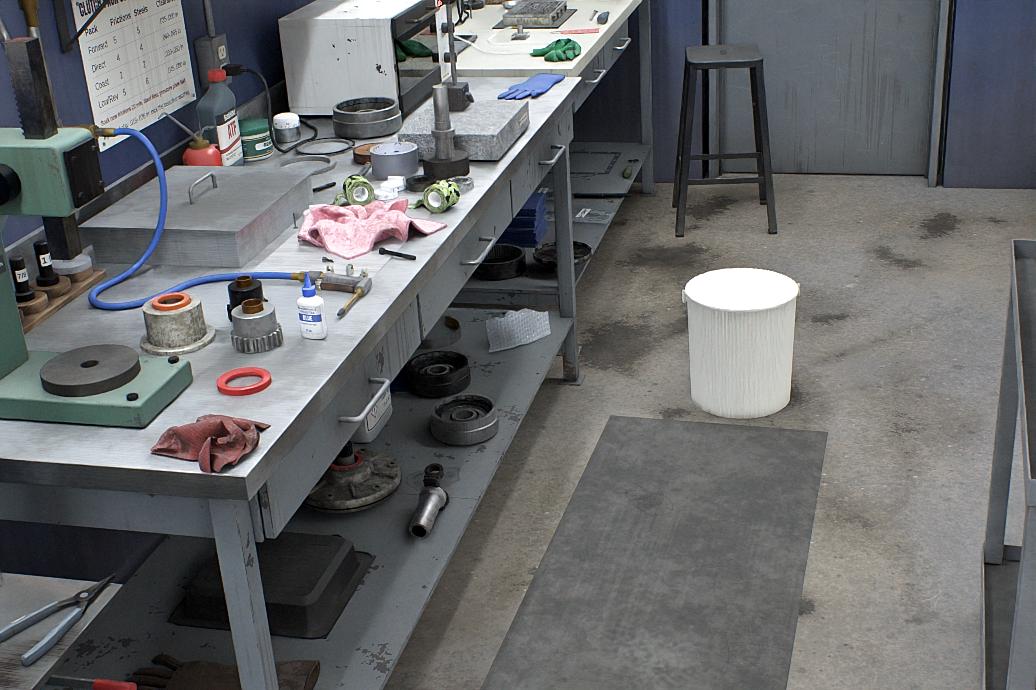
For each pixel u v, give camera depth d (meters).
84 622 1.657
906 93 5.483
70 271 2.411
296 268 2.454
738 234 5.104
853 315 4.353
